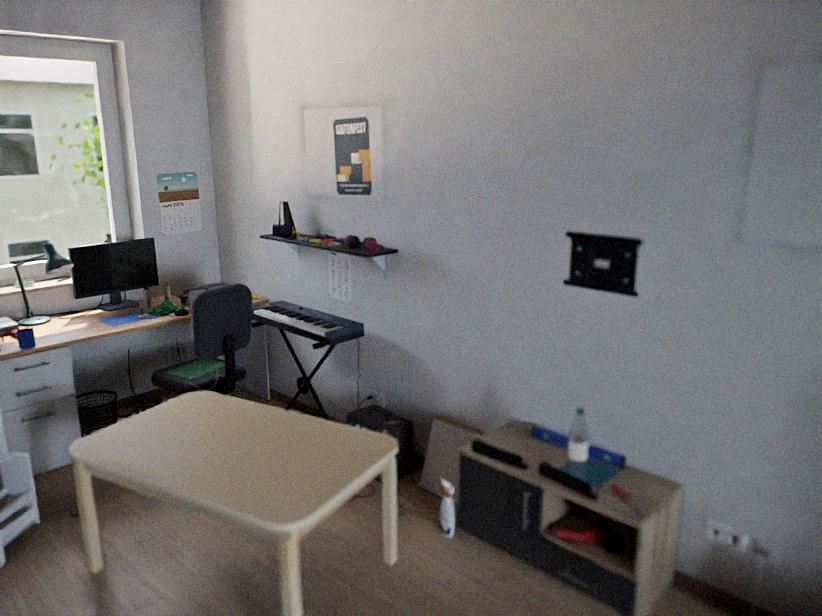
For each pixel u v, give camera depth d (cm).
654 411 269.9
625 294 268.1
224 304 365.4
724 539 258.0
